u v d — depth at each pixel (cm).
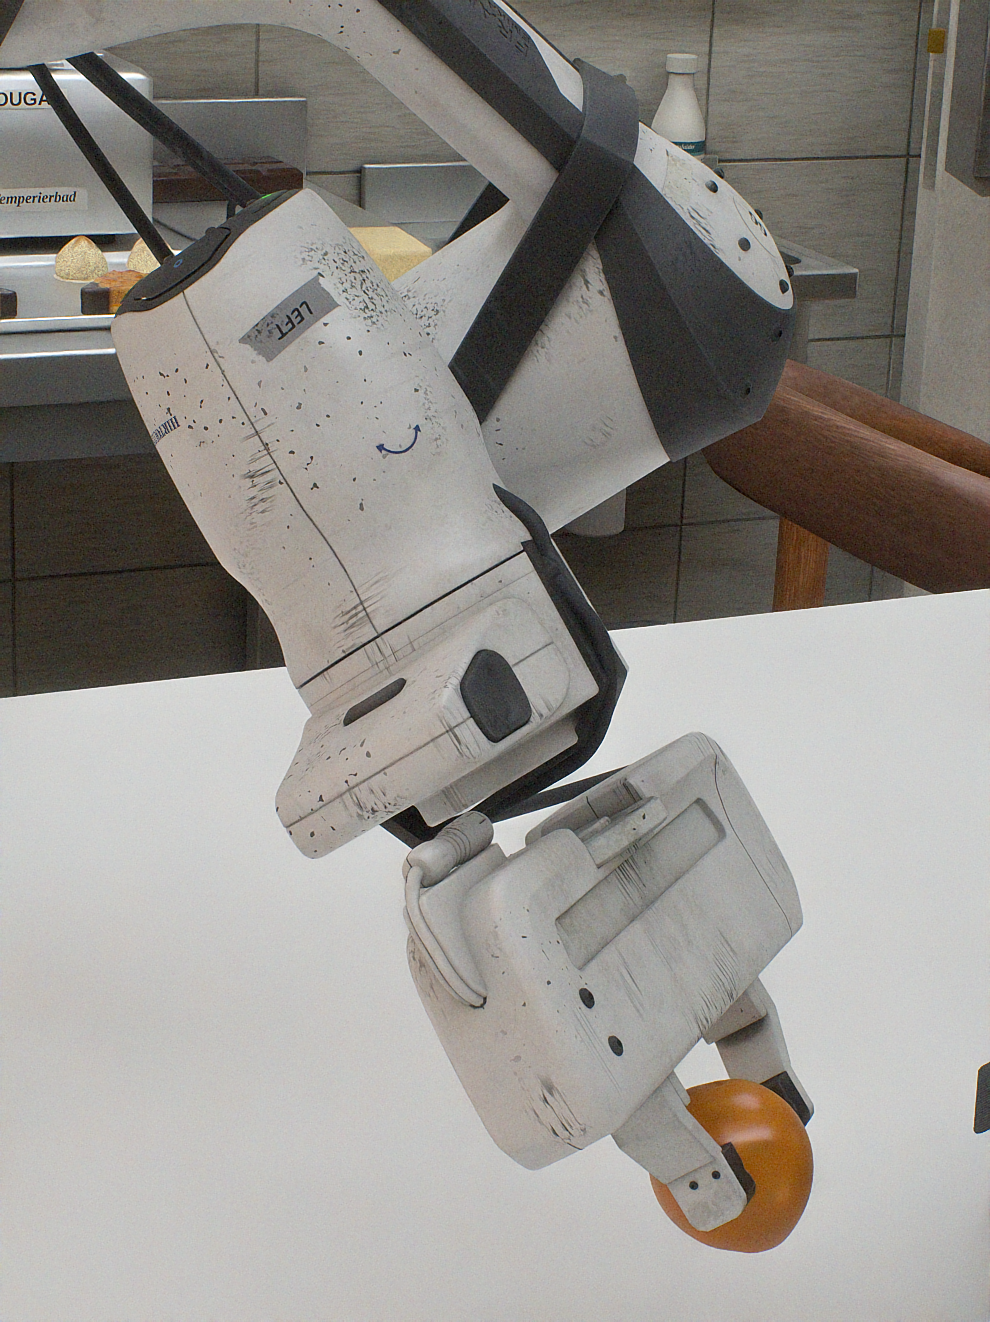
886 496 213.2
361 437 82.9
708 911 88.7
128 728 145.9
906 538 213.2
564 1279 97.9
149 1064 111.5
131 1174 103.4
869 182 320.0
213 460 83.9
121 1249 98.5
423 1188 103.3
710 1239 86.1
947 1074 113.4
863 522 216.6
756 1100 86.1
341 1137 106.6
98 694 150.4
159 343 84.1
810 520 223.6
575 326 88.6
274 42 288.6
